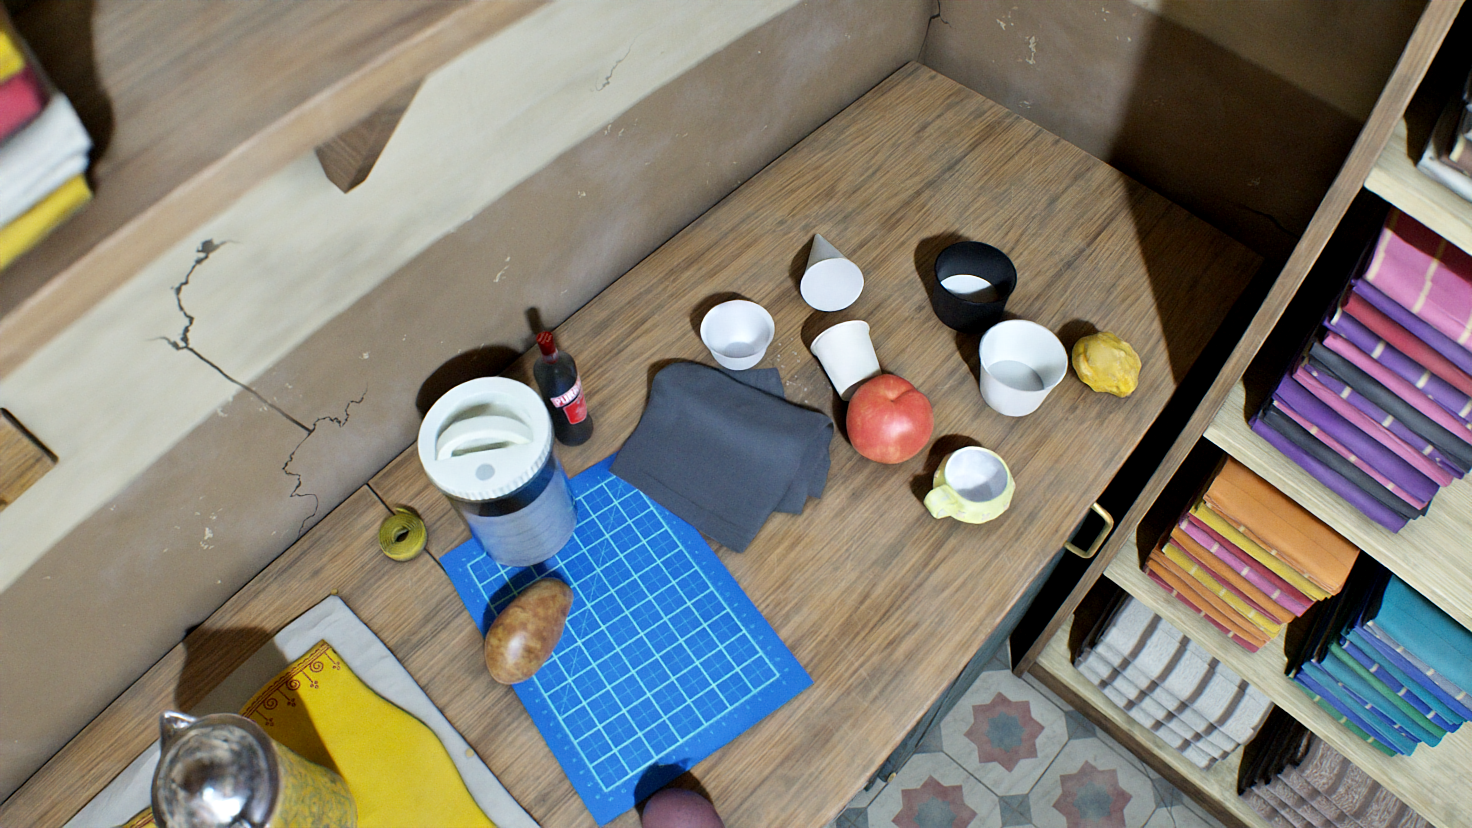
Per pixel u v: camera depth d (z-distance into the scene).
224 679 0.805
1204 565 1.084
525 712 0.787
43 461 0.594
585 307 1.034
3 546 0.613
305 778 0.650
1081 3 1.053
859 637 0.816
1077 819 1.472
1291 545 0.945
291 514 0.865
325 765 0.750
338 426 0.851
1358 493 0.824
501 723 0.782
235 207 0.632
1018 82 1.209
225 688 0.791
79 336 0.583
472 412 0.791
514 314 0.960
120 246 0.317
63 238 0.315
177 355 0.662
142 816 0.718
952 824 1.482
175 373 0.669
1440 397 0.685
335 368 0.806
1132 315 1.003
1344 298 0.725
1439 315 0.644
